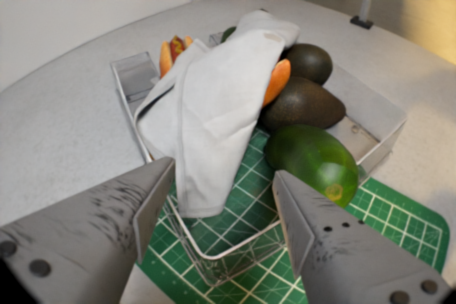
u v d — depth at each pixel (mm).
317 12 668
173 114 202
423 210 205
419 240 178
